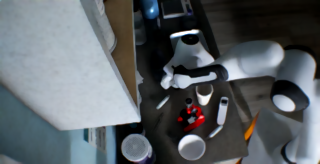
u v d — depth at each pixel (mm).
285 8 2680
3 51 239
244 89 2126
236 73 658
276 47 553
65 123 445
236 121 1044
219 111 1050
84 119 436
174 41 1347
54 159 432
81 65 290
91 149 662
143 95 1180
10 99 324
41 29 224
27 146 346
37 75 293
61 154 469
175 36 1363
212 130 1037
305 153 625
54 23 221
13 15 197
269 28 2509
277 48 553
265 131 1057
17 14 198
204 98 1026
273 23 2548
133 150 839
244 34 2494
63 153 480
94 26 246
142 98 1171
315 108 520
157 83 1209
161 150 1014
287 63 552
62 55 267
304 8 2660
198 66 821
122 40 577
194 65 819
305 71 513
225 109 1048
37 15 206
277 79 550
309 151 614
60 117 418
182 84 818
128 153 834
